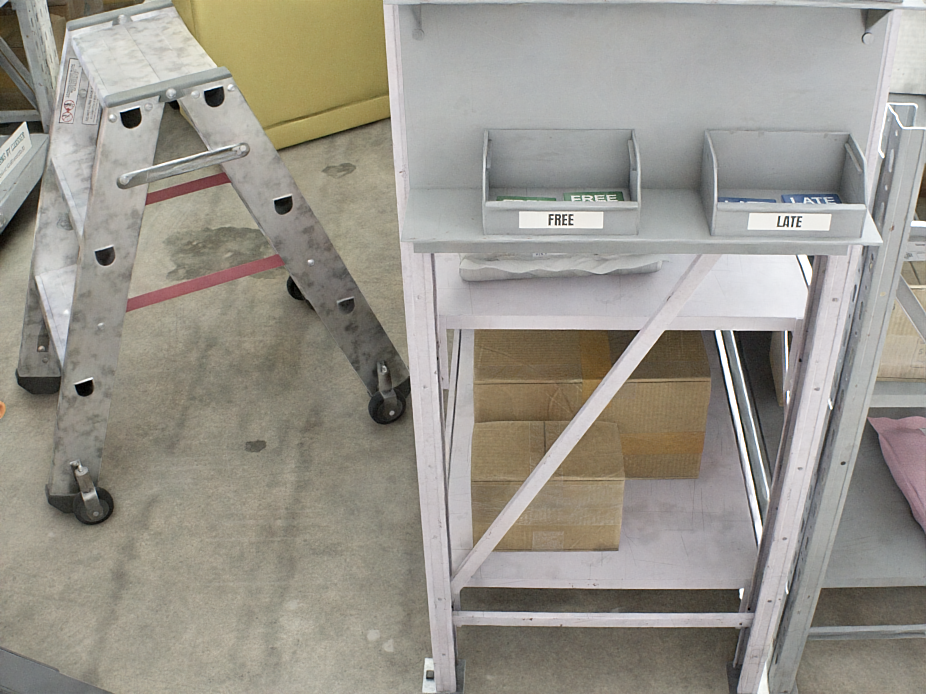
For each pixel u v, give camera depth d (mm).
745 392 1925
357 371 2141
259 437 2177
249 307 2533
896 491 1716
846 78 1049
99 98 1710
